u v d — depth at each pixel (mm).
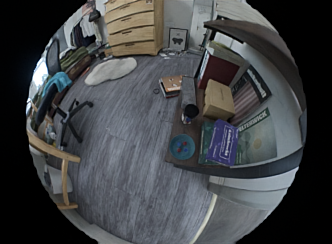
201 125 363
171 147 322
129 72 871
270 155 107
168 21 833
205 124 326
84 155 447
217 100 322
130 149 509
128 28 705
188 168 254
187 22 794
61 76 232
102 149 491
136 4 326
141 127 582
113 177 411
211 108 327
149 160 484
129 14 466
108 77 828
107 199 320
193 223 258
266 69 132
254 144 192
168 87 697
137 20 584
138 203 343
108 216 234
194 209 324
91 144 498
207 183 411
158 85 776
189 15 658
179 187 408
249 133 232
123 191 374
